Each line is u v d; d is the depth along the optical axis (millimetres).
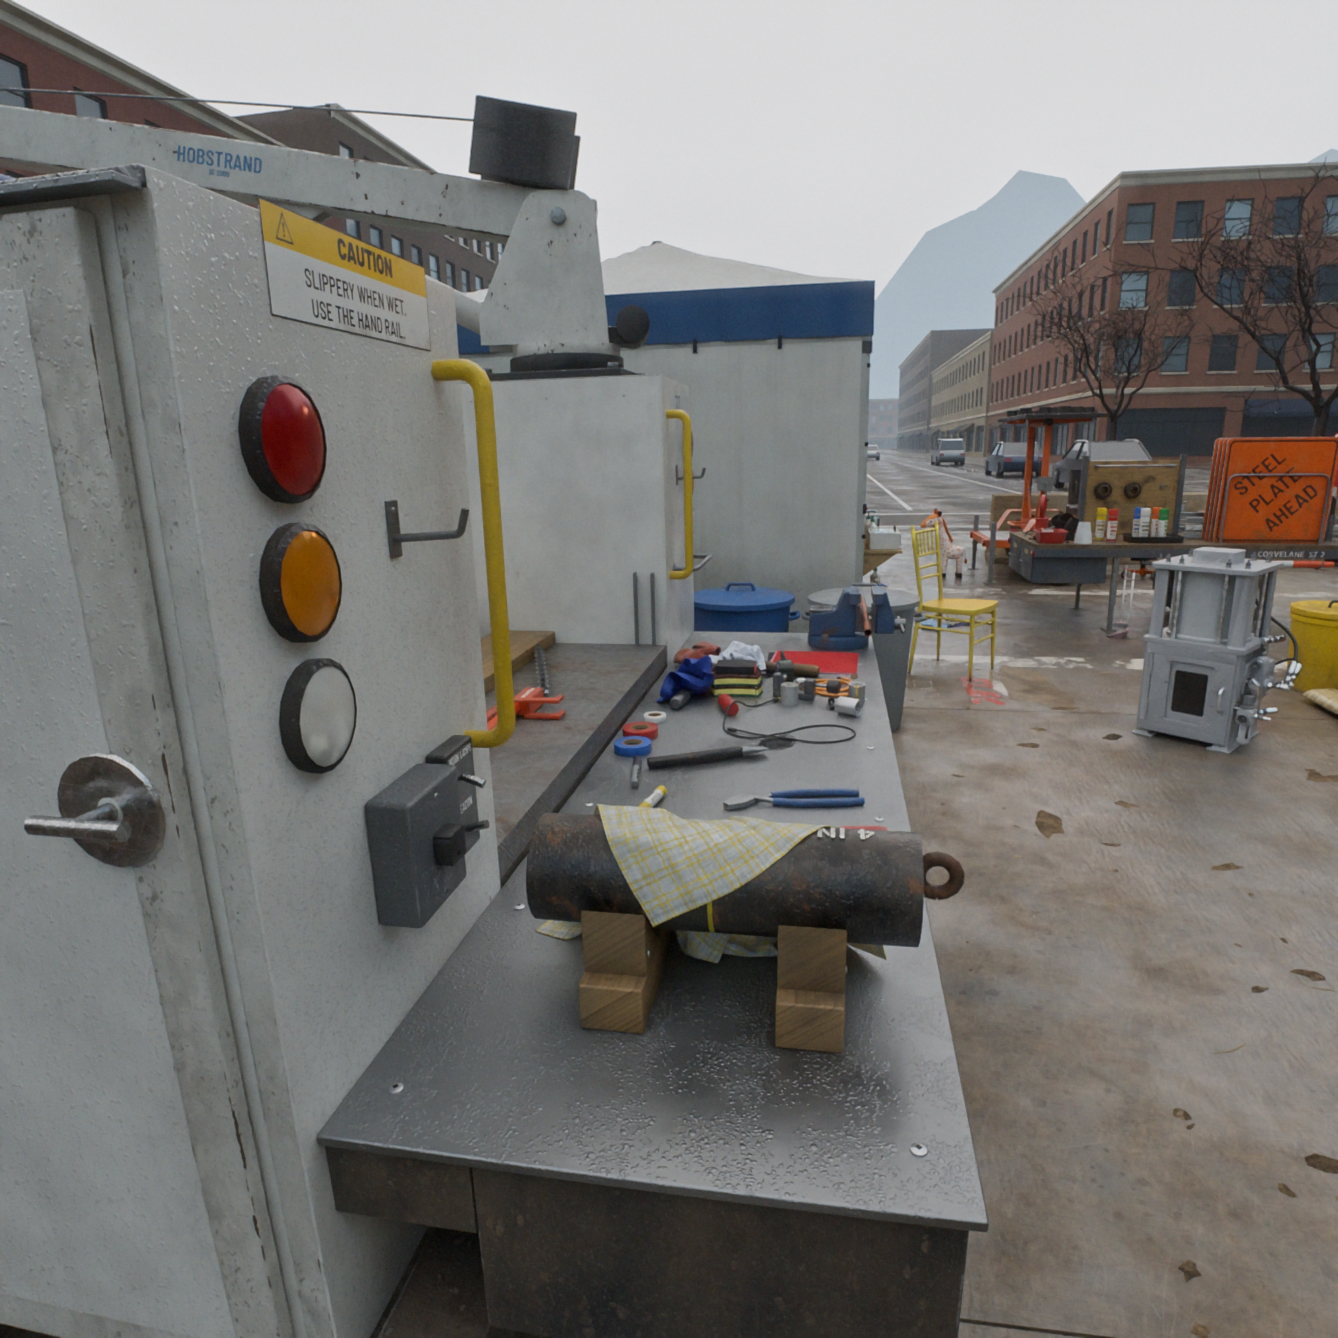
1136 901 2707
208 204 626
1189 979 2303
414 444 956
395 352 908
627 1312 793
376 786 893
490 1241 800
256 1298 805
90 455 607
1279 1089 1894
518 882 1262
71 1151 798
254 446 670
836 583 5416
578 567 2494
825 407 5162
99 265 586
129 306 596
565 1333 814
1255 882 2797
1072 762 3903
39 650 656
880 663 4219
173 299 596
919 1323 736
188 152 2351
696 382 5262
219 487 650
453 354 1047
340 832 828
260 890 710
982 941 2516
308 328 755
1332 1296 1417
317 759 760
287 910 747
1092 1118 1836
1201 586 3951
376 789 893
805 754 1760
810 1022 883
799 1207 714
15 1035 771
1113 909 2665
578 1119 807
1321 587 8312
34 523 628
